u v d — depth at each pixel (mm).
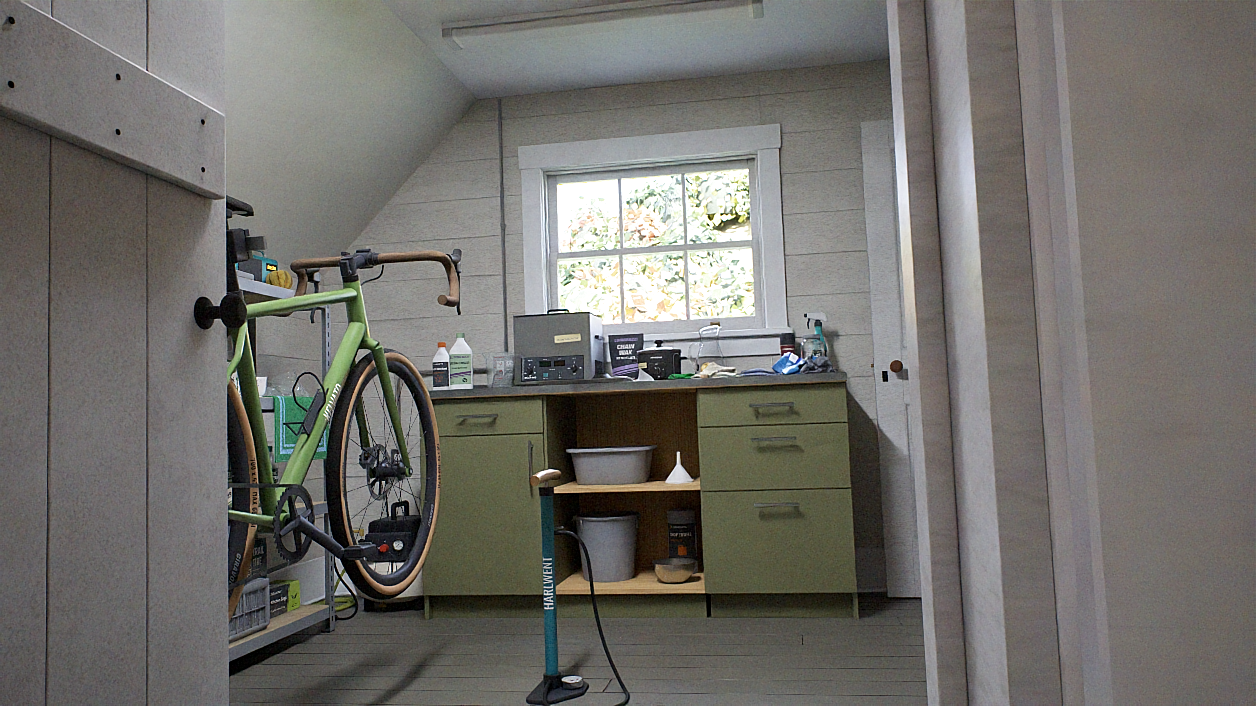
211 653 1330
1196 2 242
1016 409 260
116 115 1151
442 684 2795
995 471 260
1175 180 240
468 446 3728
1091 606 241
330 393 2278
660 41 3826
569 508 4010
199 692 1297
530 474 3633
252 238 1912
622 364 4076
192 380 1315
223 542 1372
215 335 1377
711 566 3536
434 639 3392
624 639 3281
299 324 4244
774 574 3495
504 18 3531
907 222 338
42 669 1018
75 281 1096
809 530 3484
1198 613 232
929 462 325
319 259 2537
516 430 3699
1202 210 238
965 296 289
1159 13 243
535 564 3651
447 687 2761
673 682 2724
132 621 1167
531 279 4295
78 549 1080
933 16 321
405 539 3922
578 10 3483
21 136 1024
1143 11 244
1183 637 232
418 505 4335
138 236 1213
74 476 1079
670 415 4152
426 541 2830
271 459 3572
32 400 1022
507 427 3706
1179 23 242
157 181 1258
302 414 3433
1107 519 237
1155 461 236
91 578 1099
